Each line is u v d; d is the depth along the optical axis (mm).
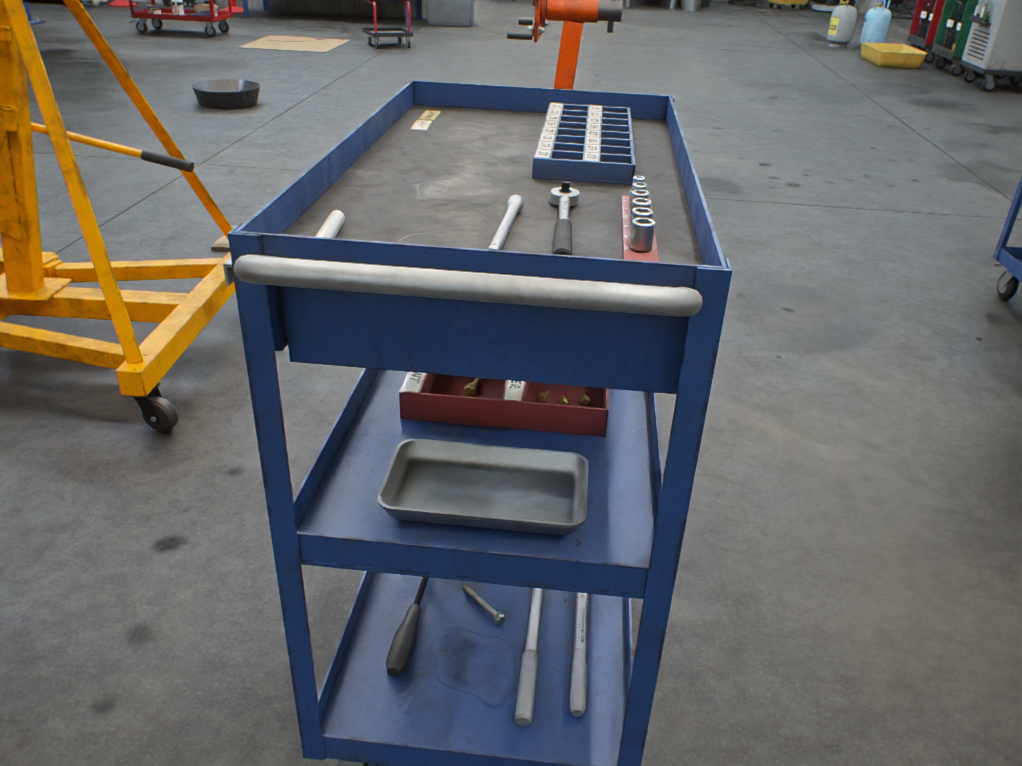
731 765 1249
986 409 2201
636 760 1022
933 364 2414
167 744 1243
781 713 1334
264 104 5067
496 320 774
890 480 1904
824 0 11742
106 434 1942
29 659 1370
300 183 872
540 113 1367
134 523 1674
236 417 2027
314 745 1073
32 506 1707
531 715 1132
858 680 1398
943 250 3263
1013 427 2126
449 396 1145
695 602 1542
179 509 1717
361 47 7162
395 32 7339
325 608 1493
